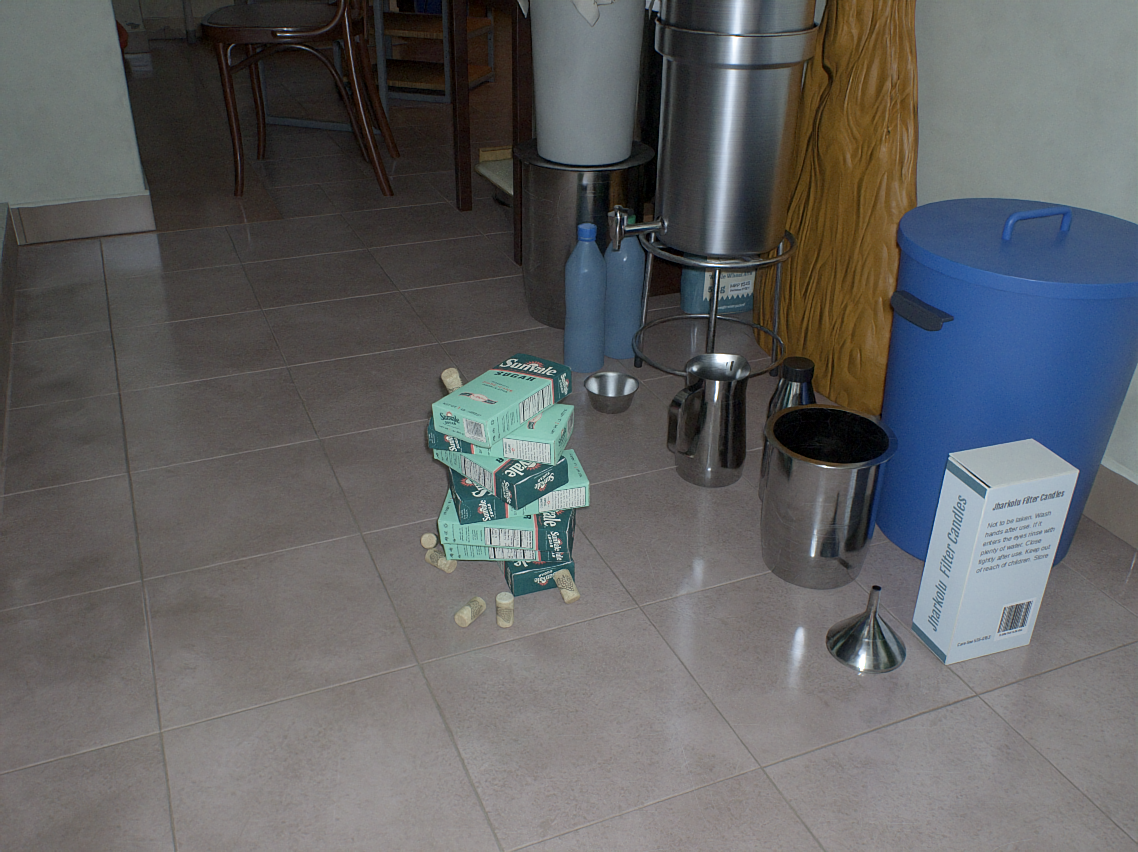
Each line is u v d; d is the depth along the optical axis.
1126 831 1.125
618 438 1.848
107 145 2.646
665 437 1.854
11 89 2.511
